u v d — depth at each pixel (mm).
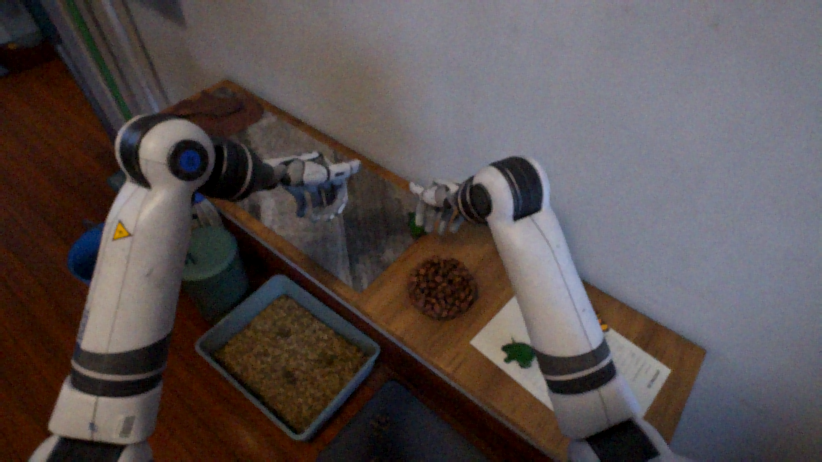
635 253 660
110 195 2082
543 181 476
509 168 470
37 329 1640
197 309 1717
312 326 1631
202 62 1145
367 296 723
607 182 618
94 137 2343
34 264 1822
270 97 1039
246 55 996
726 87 462
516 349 637
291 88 963
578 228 700
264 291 1641
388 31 701
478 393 629
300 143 956
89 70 1782
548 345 470
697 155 522
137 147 382
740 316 612
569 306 463
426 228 706
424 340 677
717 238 567
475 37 612
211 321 1649
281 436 1435
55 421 398
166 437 1420
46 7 1656
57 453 389
